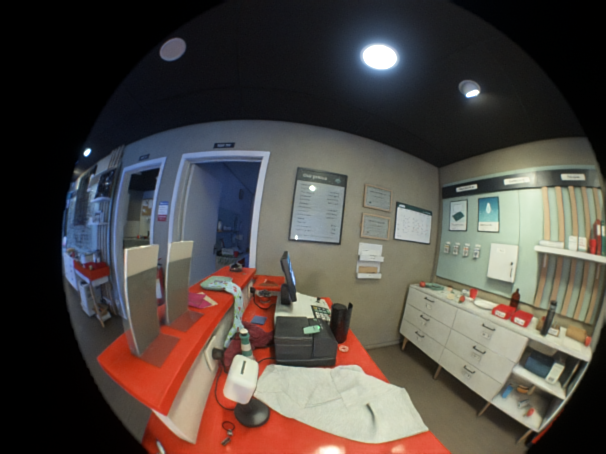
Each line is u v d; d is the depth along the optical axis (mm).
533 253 749
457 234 1657
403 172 1763
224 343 455
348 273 1700
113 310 744
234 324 504
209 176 1647
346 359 543
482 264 1308
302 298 962
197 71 379
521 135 591
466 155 1381
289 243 1510
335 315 629
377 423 250
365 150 1609
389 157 1695
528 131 481
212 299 475
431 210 1933
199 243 1681
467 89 500
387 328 1931
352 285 1727
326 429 242
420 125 1169
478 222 1364
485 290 1250
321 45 455
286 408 289
